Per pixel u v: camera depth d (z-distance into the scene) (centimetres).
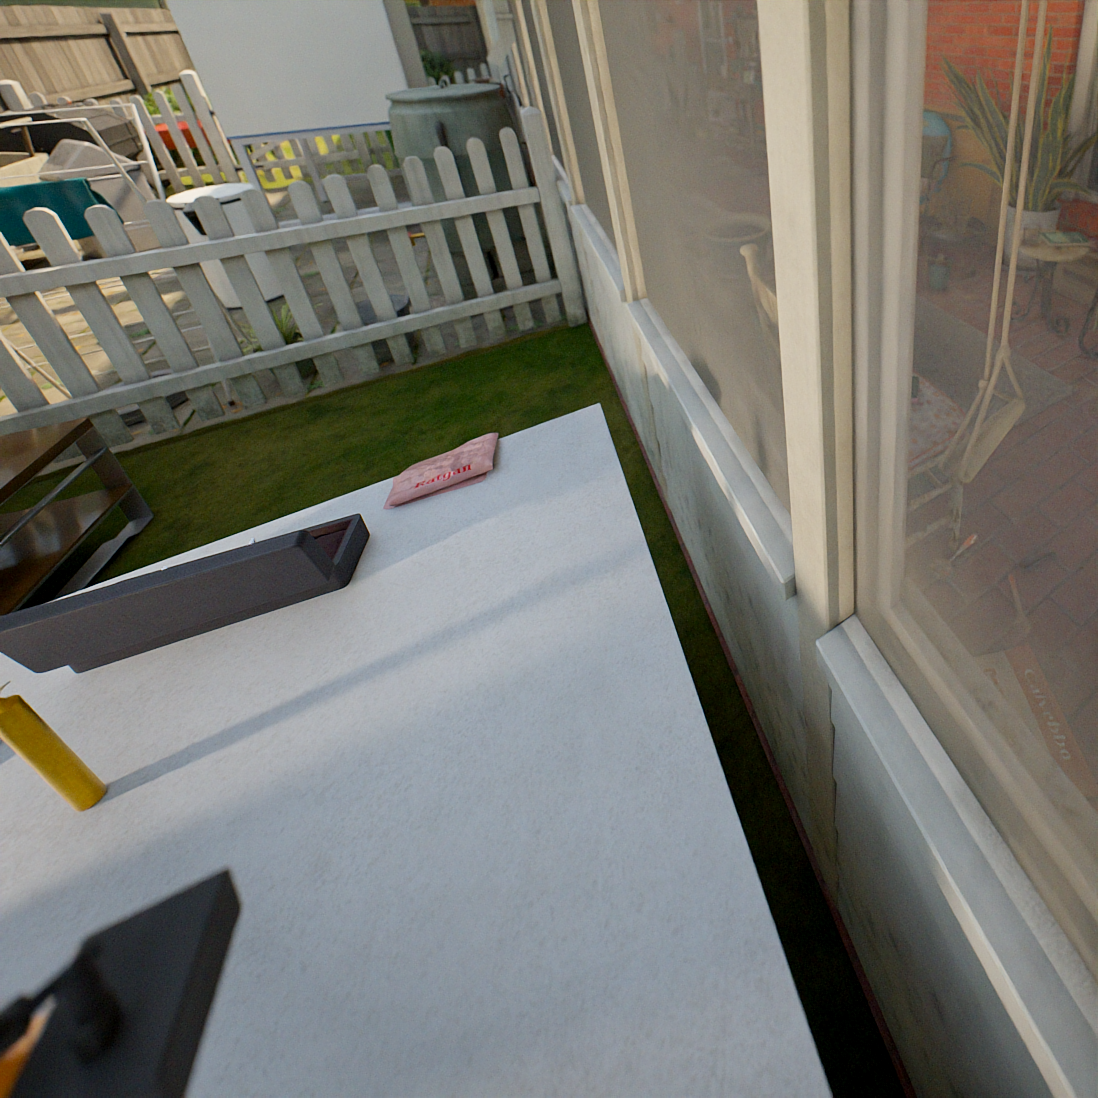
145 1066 20.3
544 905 52.3
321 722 66.3
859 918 89.1
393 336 252.5
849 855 85.8
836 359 57.1
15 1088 19.8
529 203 267.3
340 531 86.8
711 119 79.1
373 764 62.5
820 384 56.9
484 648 73.7
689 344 123.1
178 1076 21.0
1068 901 46.2
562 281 283.8
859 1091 84.8
